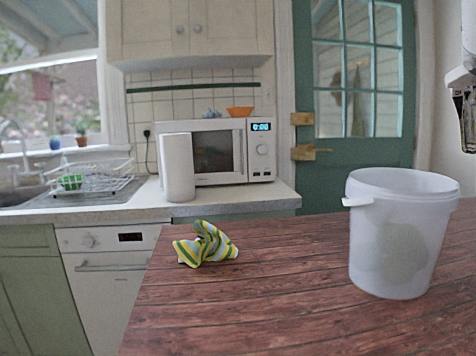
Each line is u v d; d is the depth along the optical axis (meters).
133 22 1.012
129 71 1.273
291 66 1.410
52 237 0.905
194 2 1.015
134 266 0.904
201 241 0.615
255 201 0.928
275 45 1.378
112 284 0.972
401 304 0.410
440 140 1.563
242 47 1.083
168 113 1.410
